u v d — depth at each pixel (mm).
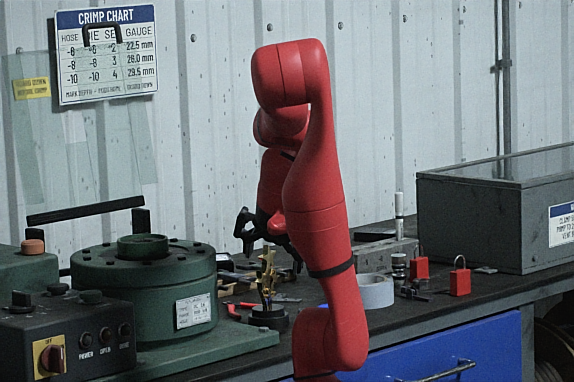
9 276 2679
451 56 4169
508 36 4252
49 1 3285
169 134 3538
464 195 3401
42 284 2727
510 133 4296
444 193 3439
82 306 2598
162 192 3534
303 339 2468
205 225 3636
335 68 3851
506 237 3337
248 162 3709
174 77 3533
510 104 4286
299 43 2330
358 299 2460
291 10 3759
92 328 2562
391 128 4036
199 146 3601
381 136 4013
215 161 3633
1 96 3225
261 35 3679
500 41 4302
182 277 2724
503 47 4258
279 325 2960
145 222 2985
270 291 2972
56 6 3298
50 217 2855
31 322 2504
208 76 3600
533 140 4435
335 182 2381
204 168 3618
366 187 3992
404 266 3249
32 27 3262
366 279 3173
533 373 3330
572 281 3381
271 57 2314
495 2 4272
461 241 3425
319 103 2331
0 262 2689
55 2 3296
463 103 4190
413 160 4104
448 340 3095
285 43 2336
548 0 4430
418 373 3042
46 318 2527
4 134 3237
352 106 3931
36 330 2487
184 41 3521
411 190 4110
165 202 3548
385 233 3707
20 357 2485
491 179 3356
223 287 3186
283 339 2888
